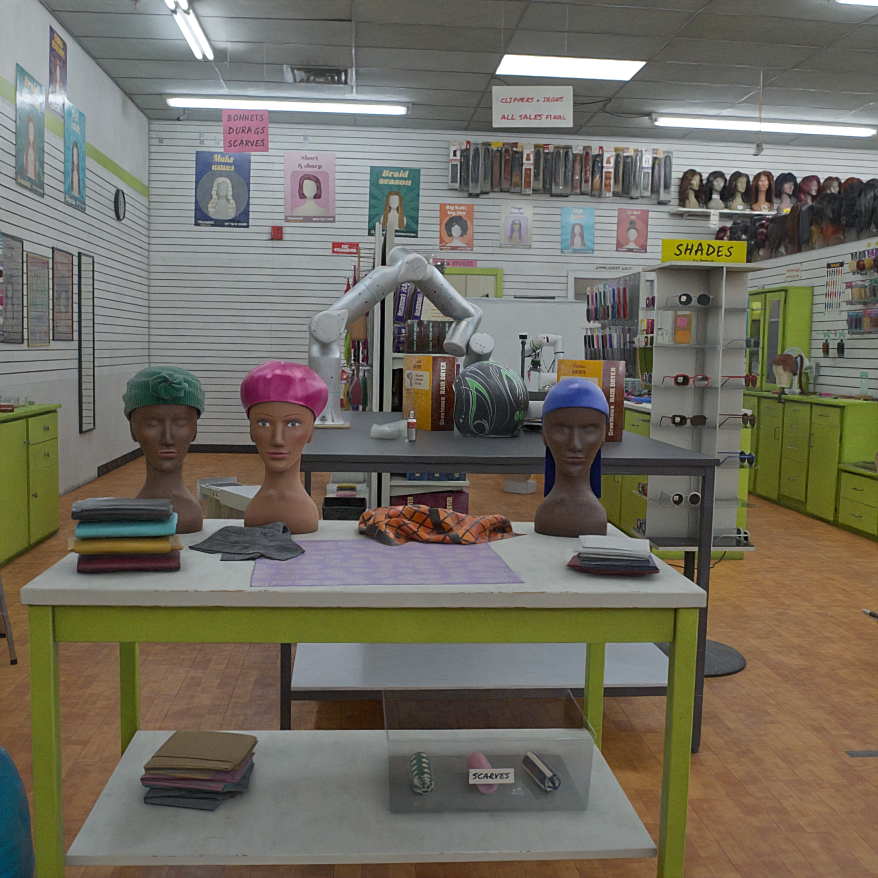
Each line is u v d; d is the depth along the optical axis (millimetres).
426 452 2924
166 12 7145
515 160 10793
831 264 8162
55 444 6150
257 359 10972
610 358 7857
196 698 3399
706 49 7740
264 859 1799
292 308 10947
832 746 3089
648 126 10490
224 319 10903
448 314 3903
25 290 6804
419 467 2857
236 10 7063
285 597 1705
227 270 10854
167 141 10673
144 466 9709
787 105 9429
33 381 7013
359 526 2238
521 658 3201
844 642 4231
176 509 2180
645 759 2971
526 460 2874
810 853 2412
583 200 11075
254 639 1729
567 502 2258
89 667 3689
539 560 1997
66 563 1867
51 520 6089
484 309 11063
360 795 2053
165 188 10732
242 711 3290
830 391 8162
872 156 11276
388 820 1945
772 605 4844
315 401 2189
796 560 5928
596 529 2251
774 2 6624
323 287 10951
